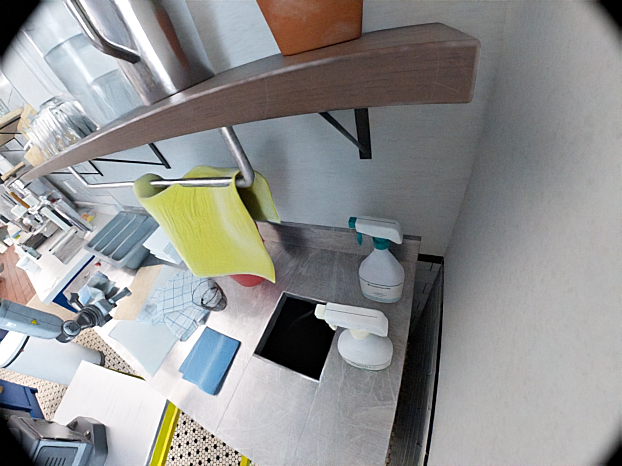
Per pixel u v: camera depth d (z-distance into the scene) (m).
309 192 0.553
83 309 0.485
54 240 1.391
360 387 0.421
